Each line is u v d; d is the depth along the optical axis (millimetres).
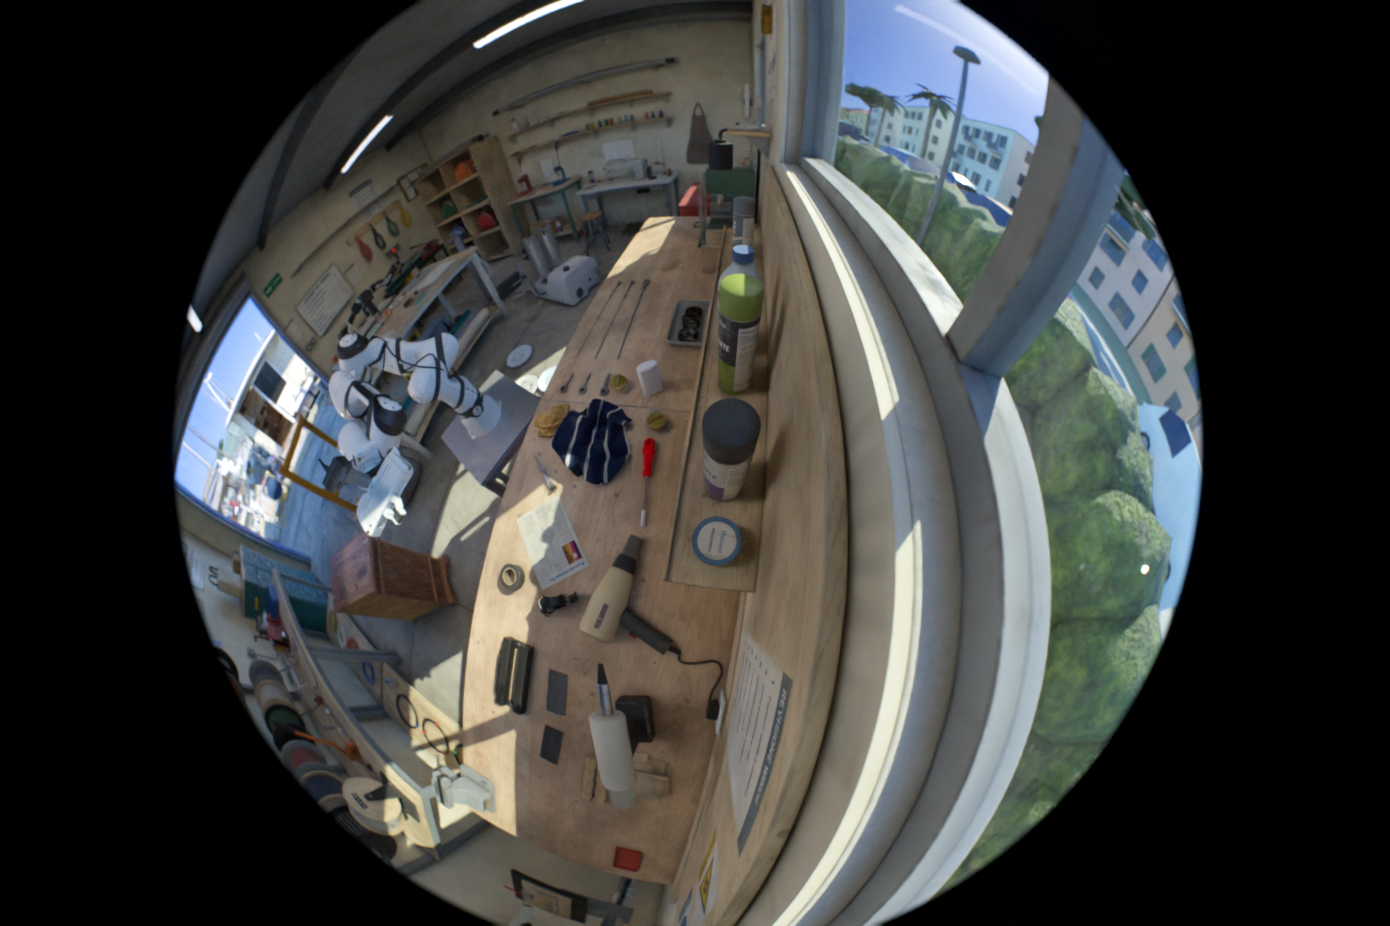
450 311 2520
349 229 1310
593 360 948
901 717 79
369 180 1167
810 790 92
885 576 126
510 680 496
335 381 417
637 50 1180
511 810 266
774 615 265
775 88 419
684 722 461
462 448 940
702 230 1241
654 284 1138
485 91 1259
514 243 3353
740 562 432
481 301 2944
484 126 1788
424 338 2087
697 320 949
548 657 538
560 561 651
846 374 221
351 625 1012
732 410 323
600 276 2797
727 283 382
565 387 893
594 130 2183
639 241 1372
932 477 137
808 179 433
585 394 881
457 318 2480
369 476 384
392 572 965
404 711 778
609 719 319
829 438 209
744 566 428
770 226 615
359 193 1142
